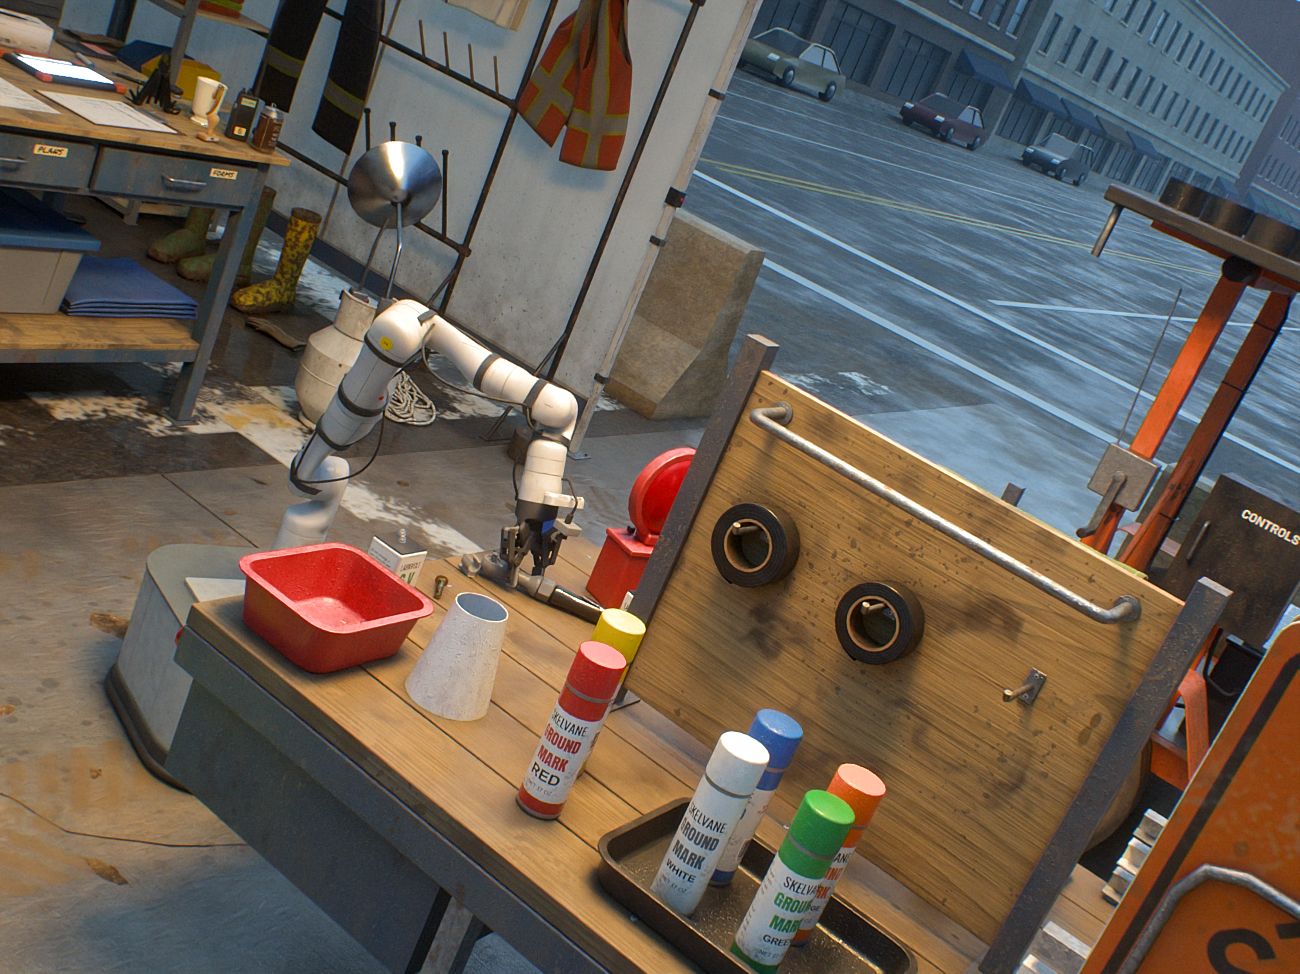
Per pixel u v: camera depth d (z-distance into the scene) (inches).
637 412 253.65
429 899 79.77
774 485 86.79
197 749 88.64
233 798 87.29
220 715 87.37
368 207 186.78
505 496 194.02
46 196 184.23
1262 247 136.88
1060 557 78.21
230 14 238.54
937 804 82.83
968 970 81.34
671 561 90.36
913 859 83.82
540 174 221.43
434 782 78.33
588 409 217.98
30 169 141.94
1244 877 57.02
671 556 90.34
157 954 96.17
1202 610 74.19
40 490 146.93
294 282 227.37
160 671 113.29
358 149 239.79
